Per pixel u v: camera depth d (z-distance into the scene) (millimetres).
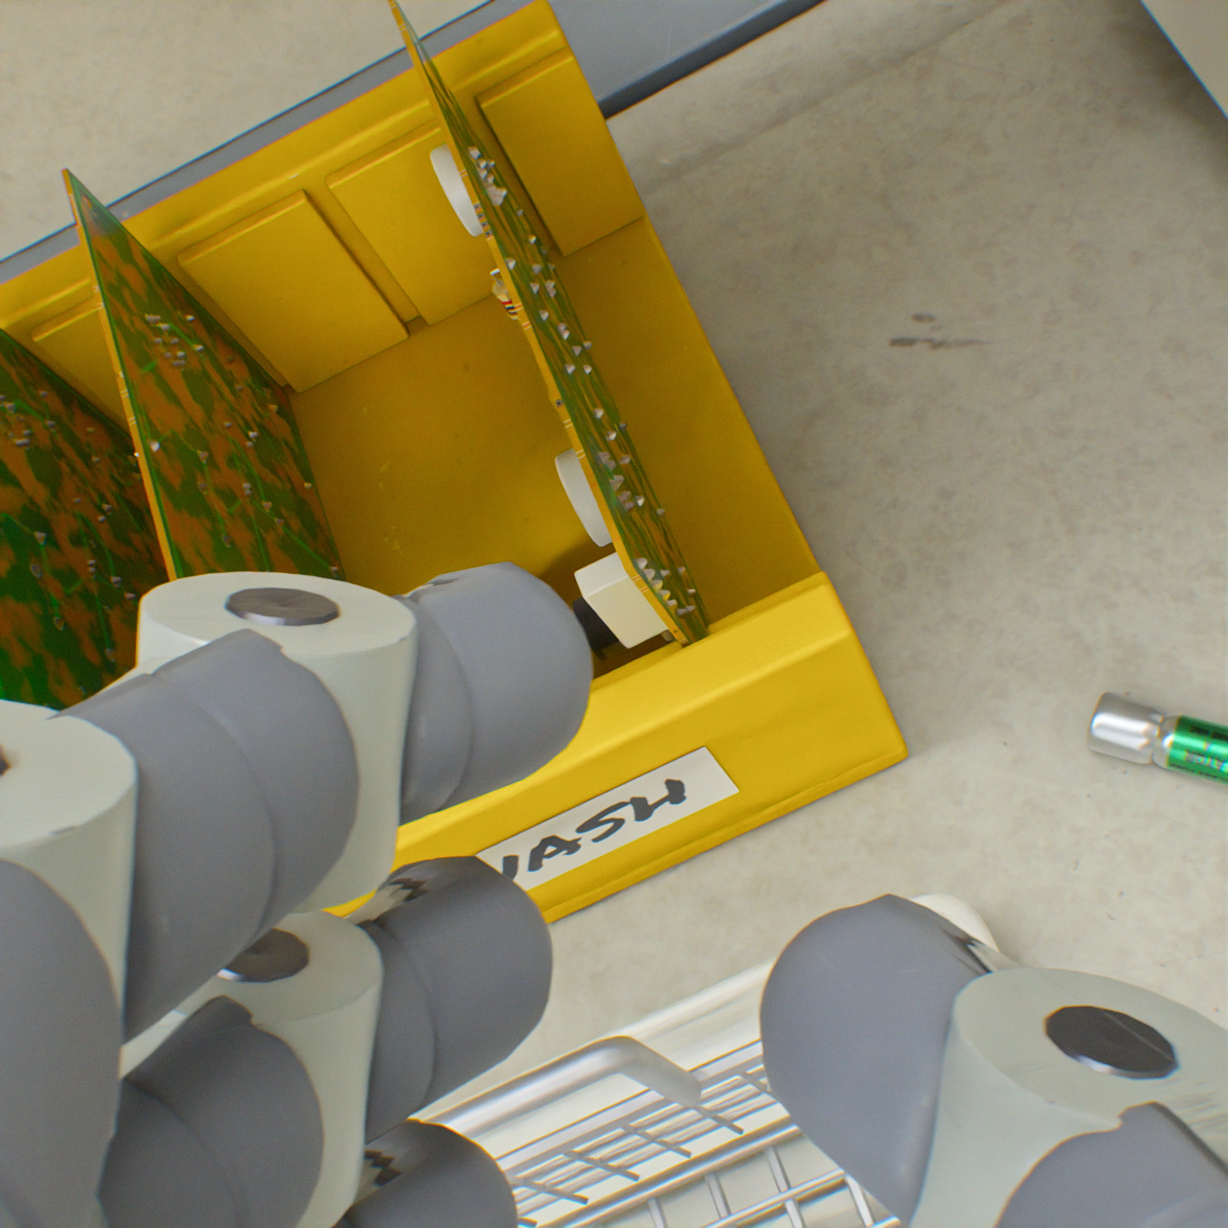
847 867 375
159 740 104
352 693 124
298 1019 131
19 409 404
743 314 443
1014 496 398
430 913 152
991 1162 134
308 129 412
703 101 475
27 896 82
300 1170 127
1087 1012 143
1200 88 427
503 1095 259
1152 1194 121
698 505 415
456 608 141
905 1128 143
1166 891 352
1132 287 410
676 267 456
